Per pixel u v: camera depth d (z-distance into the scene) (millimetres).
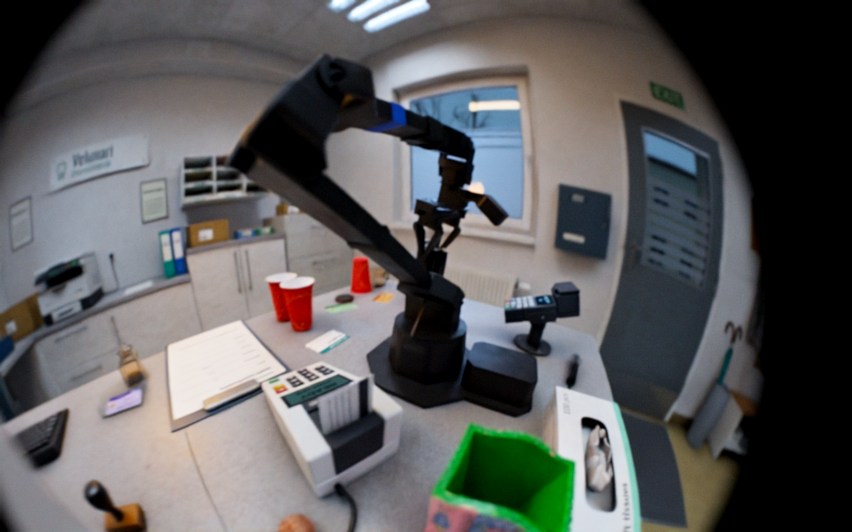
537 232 1190
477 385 308
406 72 1333
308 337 506
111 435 189
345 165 2122
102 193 835
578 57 439
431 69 1196
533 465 118
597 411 182
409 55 1235
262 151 112
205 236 1361
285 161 125
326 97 108
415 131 215
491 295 1471
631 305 796
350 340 493
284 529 135
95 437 171
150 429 228
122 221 1042
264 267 1687
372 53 1401
